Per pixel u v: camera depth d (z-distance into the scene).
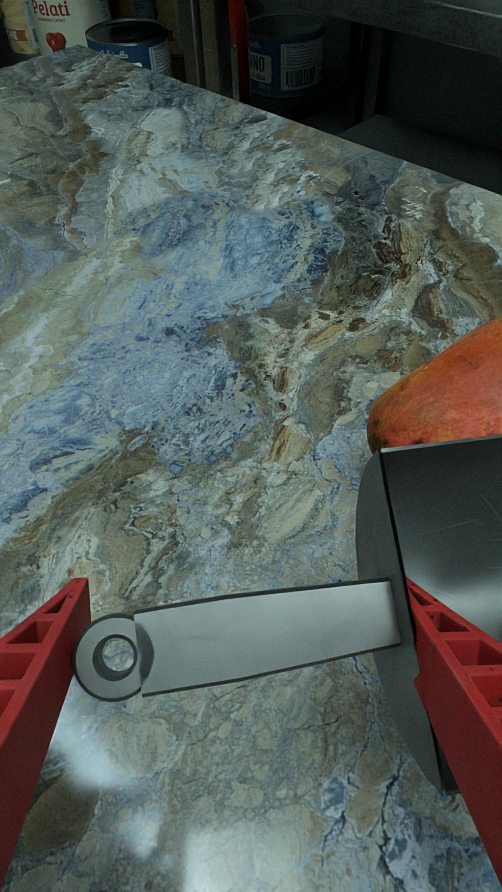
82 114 0.638
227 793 0.225
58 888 0.207
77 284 0.438
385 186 0.523
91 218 0.498
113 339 0.397
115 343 0.394
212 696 0.247
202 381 0.369
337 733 0.237
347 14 0.710
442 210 0.494
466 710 0.120
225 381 0.368
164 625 0.154
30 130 0.614
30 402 0.360
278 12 1.197
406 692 0.160
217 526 0.301
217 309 0.415
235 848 0.213
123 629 0.152
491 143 1.131
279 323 0.404
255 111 0.633
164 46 1.140
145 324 0.406
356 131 1.143
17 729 0.113
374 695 0.246
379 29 1.114
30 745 0.120
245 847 0.214
